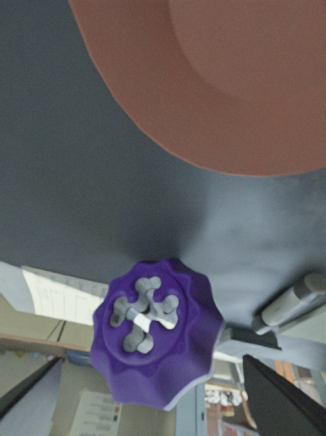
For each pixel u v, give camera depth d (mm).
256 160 96
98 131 113
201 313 143
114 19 69
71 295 290
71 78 96
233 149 96
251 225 152
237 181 126
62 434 1424
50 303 320
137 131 111
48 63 93
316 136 89
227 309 266
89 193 147
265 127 93
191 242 175
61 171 136
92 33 68
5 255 229
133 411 1529
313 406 56
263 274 198
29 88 102
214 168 97
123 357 141
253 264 188
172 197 141
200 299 153
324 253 165
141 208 152
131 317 189
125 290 170
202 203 142
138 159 123
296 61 81
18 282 281
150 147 116
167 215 155
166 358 133
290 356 385
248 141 95
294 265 182
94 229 177
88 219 168
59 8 81
